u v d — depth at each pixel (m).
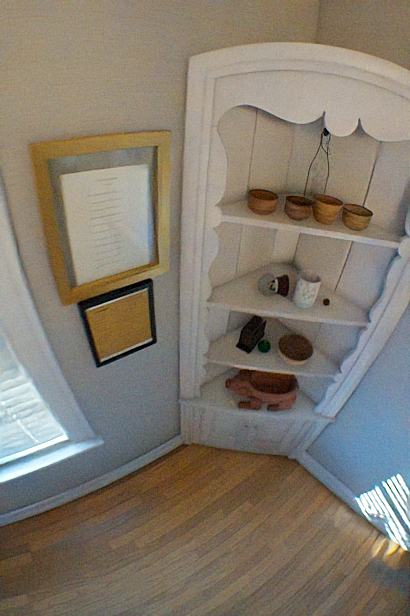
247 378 1.257
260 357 1.132
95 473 1.141
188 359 1.088
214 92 0.638
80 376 0.815
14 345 0.602
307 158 0.981
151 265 0.777
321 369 1.081
